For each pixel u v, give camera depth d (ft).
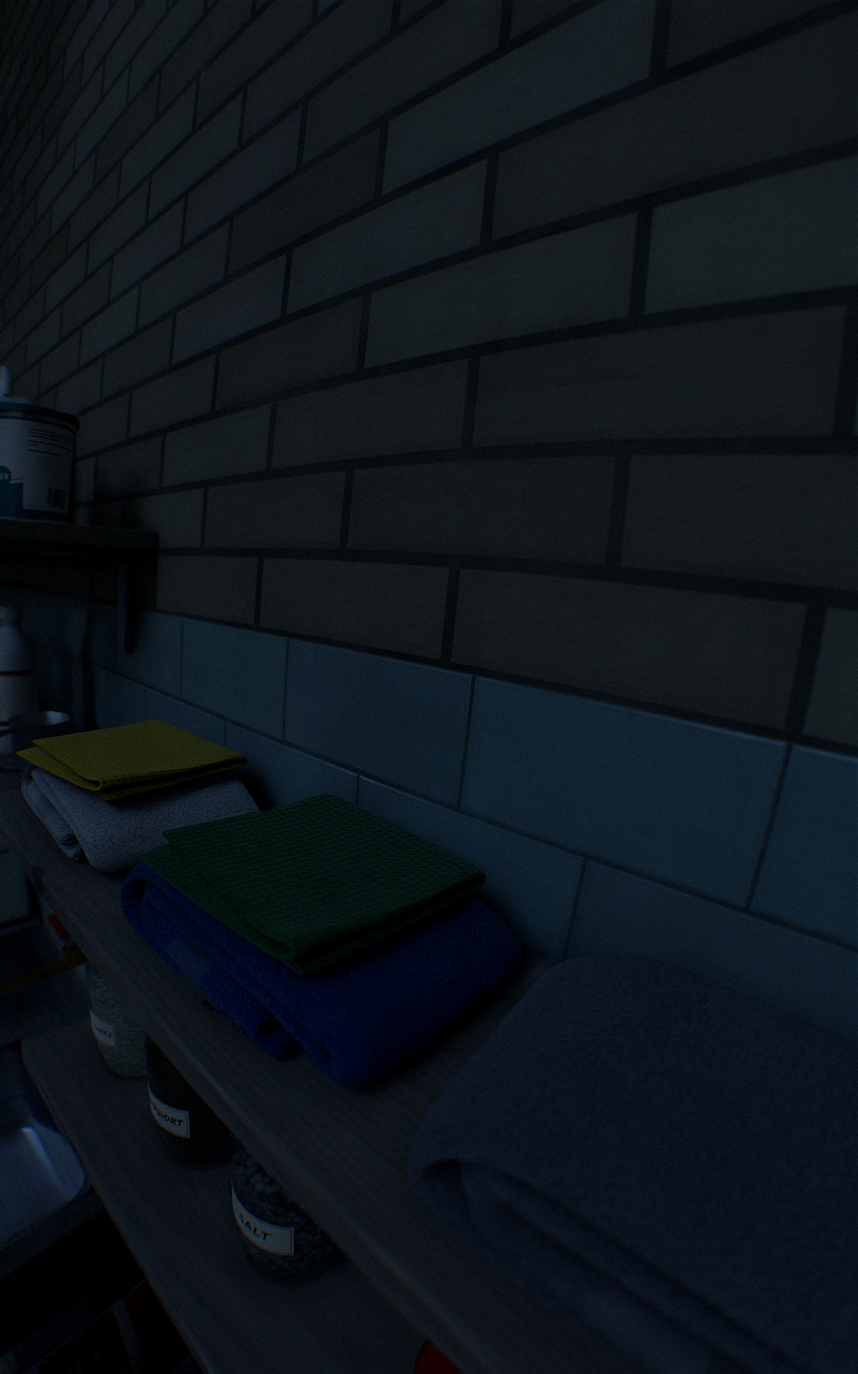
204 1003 0.968
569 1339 0.503
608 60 0.913
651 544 1.005
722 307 0.866
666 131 0.872
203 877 1.024
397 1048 0.829
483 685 1.274
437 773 1.381
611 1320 0.481
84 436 2.649
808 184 0.754
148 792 1.508
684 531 0.964
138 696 2.406
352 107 1.337
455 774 1.347
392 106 1.252
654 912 1.063
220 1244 1.341
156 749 1.692
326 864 1.117
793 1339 0.403
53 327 2.916
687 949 1.024
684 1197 0.517
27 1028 3.531
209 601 1.956
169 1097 1.478
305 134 1.463
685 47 0.828
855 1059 0.722
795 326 0.801
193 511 1.986
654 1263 0.475
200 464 1.936
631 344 0.976
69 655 2.974
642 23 0.864
